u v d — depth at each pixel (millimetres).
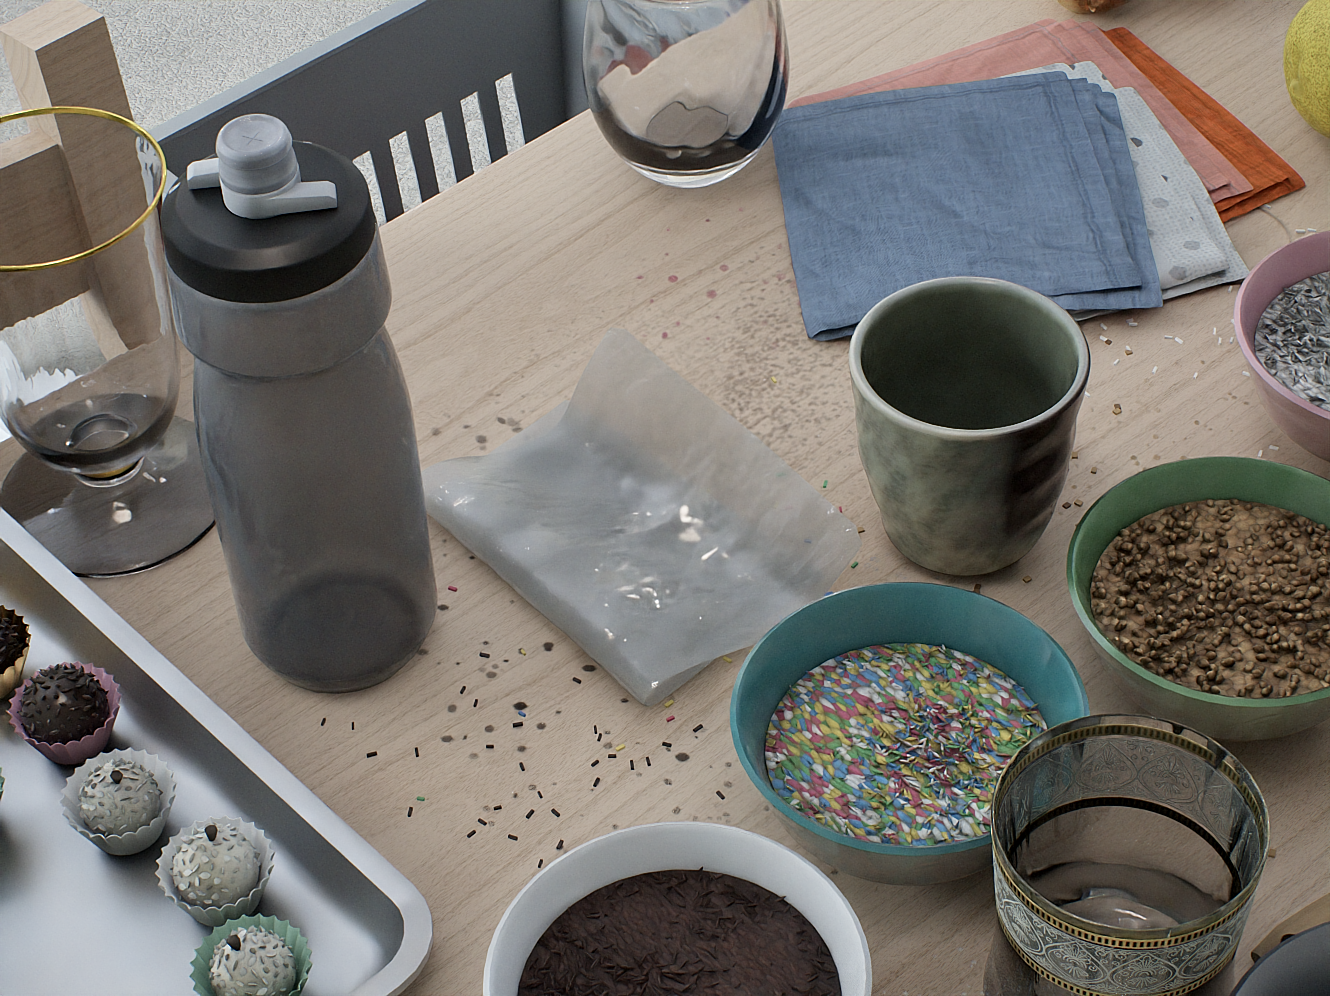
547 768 960
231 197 853
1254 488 981
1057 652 918
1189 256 1124
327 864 920
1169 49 1242
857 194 1156
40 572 1010
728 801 946
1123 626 941
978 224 1134
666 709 977
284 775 937
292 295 852
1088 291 1109
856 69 1241
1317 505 973
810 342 1112
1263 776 944
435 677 992
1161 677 908
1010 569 1018
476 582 1025
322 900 921
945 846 862
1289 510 979
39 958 910
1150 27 1254
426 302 1139
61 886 930
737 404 1088
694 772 956
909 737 920
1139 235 1131
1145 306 1104
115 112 1087
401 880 903
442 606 1016
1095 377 1090
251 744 947
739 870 874
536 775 958
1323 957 834
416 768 963
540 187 1190
